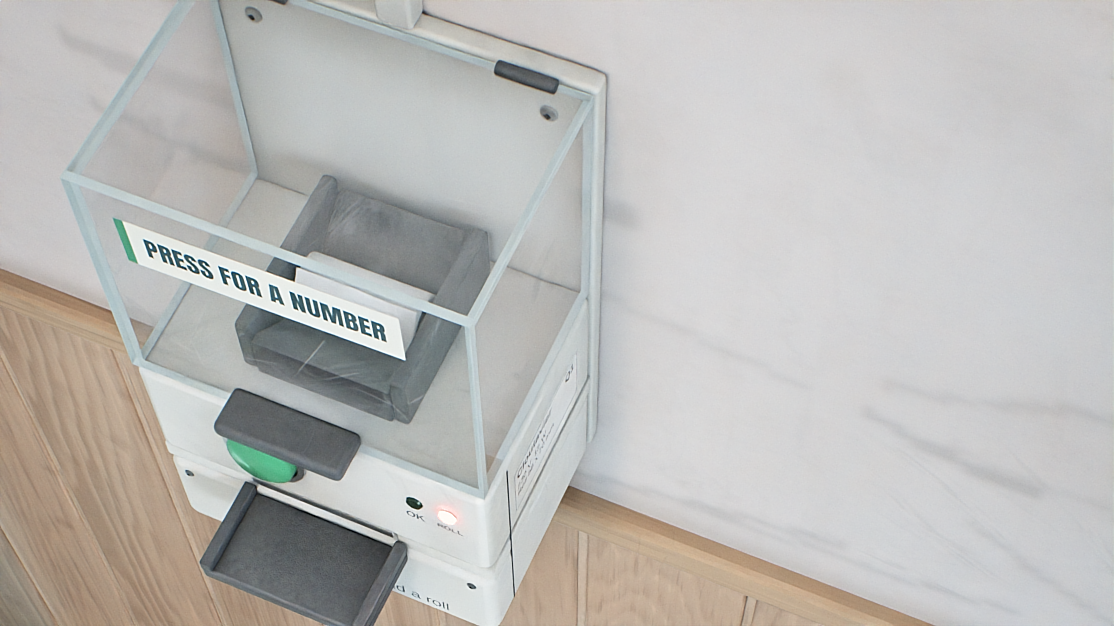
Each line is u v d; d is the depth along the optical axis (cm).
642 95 68.6
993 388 74.5
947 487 82.2
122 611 148.6
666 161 71.3
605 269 79.4
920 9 59.2
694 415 86.4
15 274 105.5
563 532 101.0
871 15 60.3
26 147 92.4
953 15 58.8
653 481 93.5
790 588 94.8
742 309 77.5
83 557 141.2
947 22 59.2
